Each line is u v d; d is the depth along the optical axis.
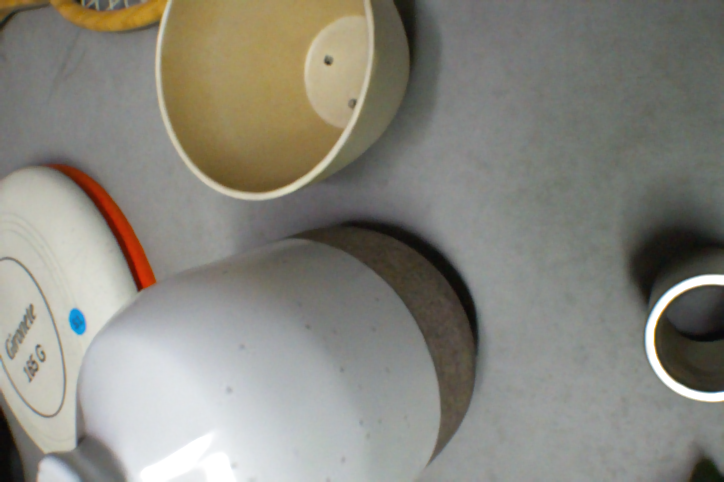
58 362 0.342
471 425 0.237
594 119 0.190
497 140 0.211
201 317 0.140
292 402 0.132
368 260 0.190
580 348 0.206
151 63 0.310
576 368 0.208
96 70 0.340
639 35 0.177
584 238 0.199
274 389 0.132
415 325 0.178
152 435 0.126
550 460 0.219
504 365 0.224
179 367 0.130
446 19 0.213
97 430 0.131
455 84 0.216
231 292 0.149
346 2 0.222
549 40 0.194
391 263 0.195
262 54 0.235
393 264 0.195
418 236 0.236
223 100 0.227
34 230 0.336
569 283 0.205
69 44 0.355
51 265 0.329
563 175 0.200
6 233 0.359
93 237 0.320
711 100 0.168
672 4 0.168
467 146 0.218
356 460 0.140
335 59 0.238
